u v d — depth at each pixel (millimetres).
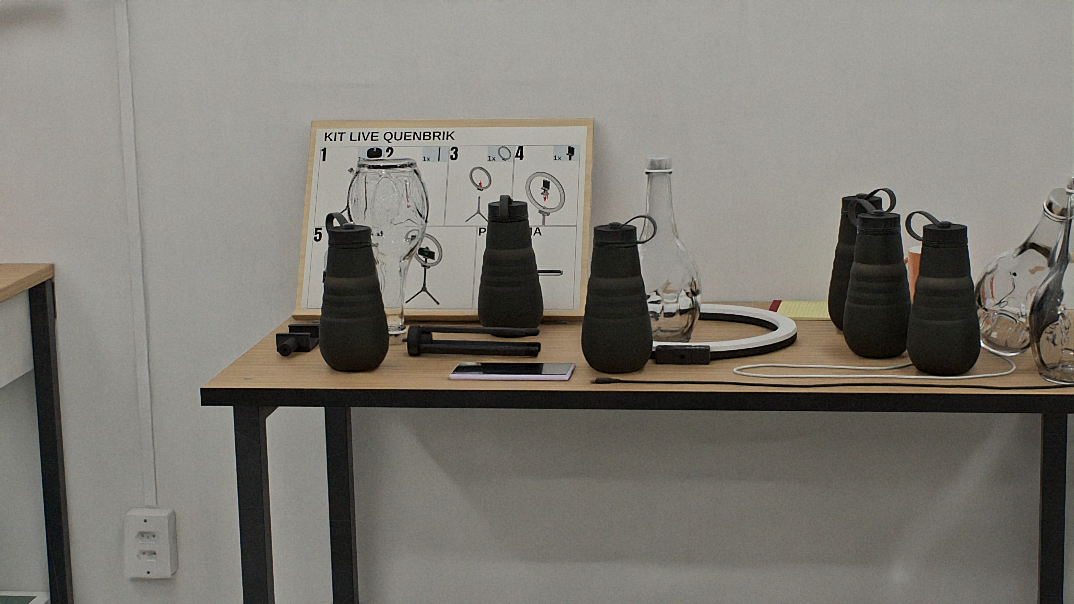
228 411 3369
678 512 3301
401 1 3206
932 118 3132
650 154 3199
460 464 3334
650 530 3312
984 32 3098
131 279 3337
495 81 3210
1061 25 3081
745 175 3186
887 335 2773
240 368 2836
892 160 3152
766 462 3266
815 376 2697
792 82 3150
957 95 3121
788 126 3163
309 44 3238
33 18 3289
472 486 3338
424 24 3208
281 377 2776
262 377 2778
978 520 3239
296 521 3389
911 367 2745
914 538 3258
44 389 3359
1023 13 3085
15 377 3281
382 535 3374
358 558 3387
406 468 3347
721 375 2725
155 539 3394
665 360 2796
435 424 3327
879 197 2950
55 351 3369
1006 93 3111
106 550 3443
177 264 3334
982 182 3140
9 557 3469
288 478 3377
